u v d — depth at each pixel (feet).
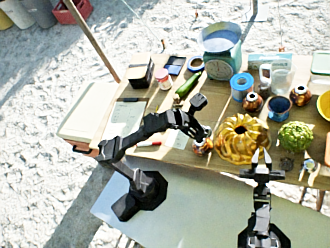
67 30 12.249
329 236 3.574
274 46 8.354
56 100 9.972
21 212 7.855
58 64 11.098
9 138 9.636
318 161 3.726
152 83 5.392
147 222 4.369
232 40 4.372
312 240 3.605
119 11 11.836
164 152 4.497
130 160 5.070
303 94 4.020
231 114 4.506
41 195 7.963
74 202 7.522
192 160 4.276
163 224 4.279
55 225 7.322
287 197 6.029
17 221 7.735
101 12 12.214
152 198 4.476
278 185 6.215
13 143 9.444
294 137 3.677
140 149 4.664
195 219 4.178
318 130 3.949
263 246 2.764
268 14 9.140
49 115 9.659
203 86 4.983
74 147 6.370
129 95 5.403
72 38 11.796
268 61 4.602
